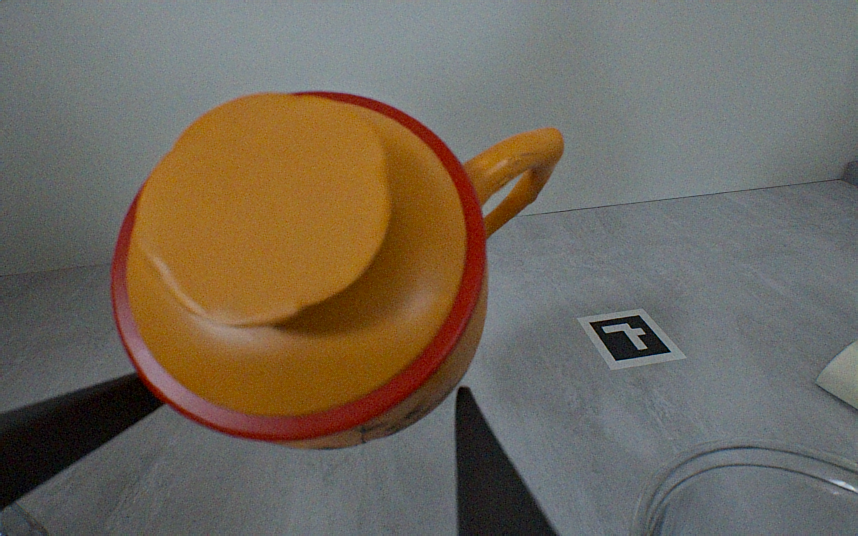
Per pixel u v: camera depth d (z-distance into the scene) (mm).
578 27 437
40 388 343
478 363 336
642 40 451
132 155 449
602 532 226
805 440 263
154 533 241
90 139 436
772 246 451
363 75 436
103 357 370
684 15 443
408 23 415
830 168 570
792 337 338
